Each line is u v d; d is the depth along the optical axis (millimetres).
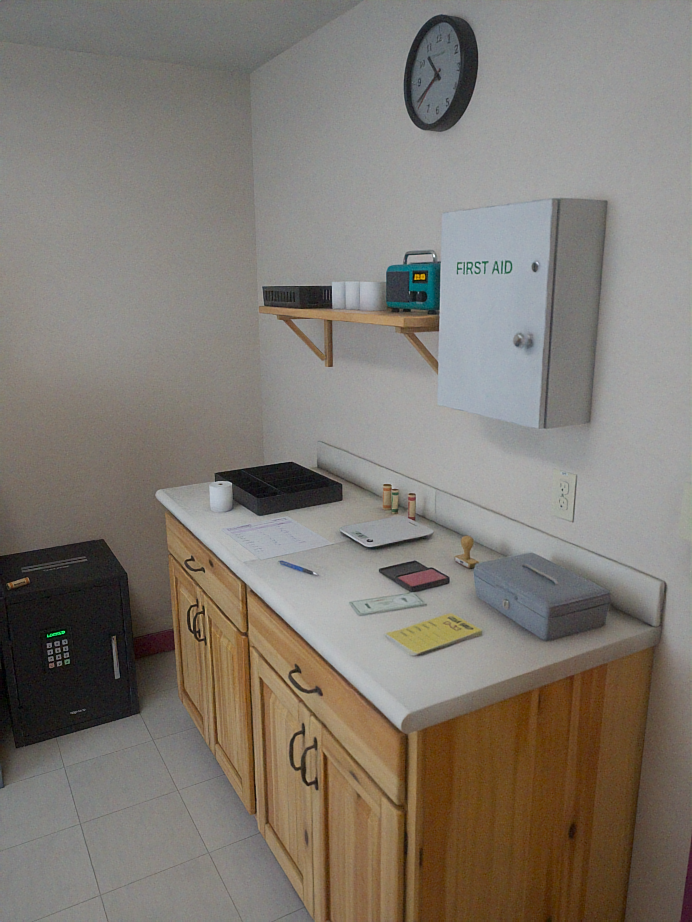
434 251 1843
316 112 2471
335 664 1395
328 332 2565
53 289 2723
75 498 2929
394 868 1330
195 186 2891
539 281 1469
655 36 1340
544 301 1464
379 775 1335
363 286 2066
